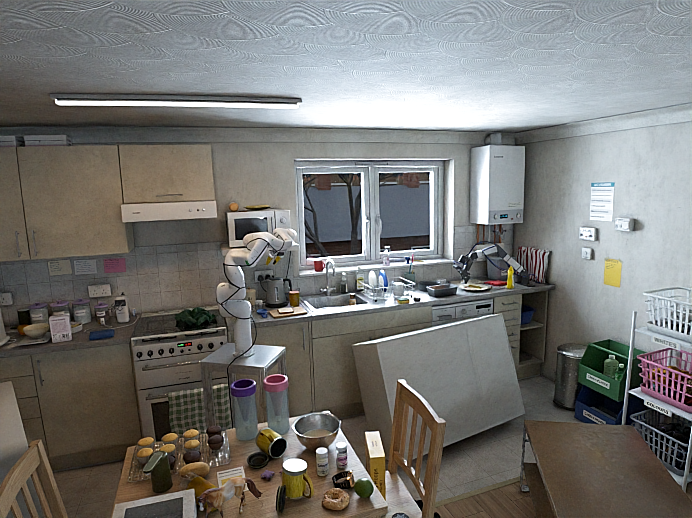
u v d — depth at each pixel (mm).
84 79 1733
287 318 3070
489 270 4142
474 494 2517
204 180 3010
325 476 1600
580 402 3249
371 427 2931
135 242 3214
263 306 3404
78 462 2833
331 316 3170
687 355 2717
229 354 2458
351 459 1700
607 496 1840
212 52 1480
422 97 2360
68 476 2745
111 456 2899
